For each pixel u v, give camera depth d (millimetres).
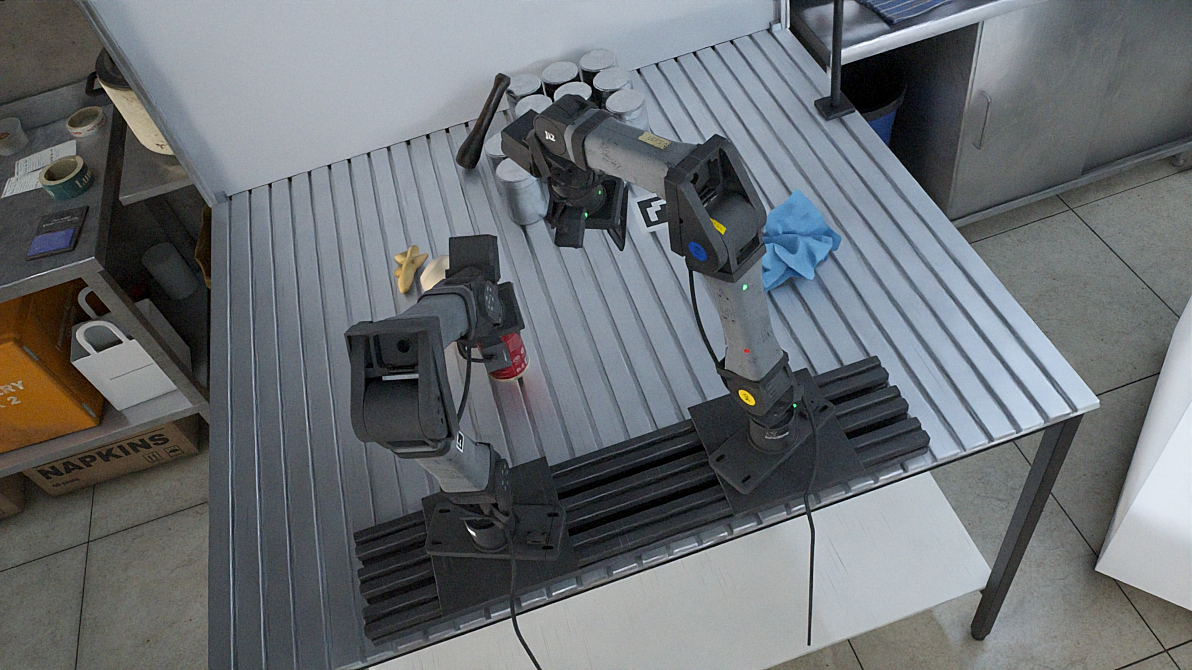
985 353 1358
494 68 1871
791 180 1667
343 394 1503
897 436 1253
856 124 1740
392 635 1200
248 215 1854
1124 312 2455
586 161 1081
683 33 1940
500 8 1781
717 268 999
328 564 1301
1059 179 2612
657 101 1896
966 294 1435
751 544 1949
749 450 1249
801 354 1425
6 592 2434
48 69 2229
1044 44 2221
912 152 2642
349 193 1846
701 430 1294
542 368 1488
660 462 1307
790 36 1960
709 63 1942
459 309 1058
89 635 2311
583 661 1842
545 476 1285
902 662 1961
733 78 1914
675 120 1834
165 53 1656
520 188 1634
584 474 1284
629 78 1770
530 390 1447
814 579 1878
